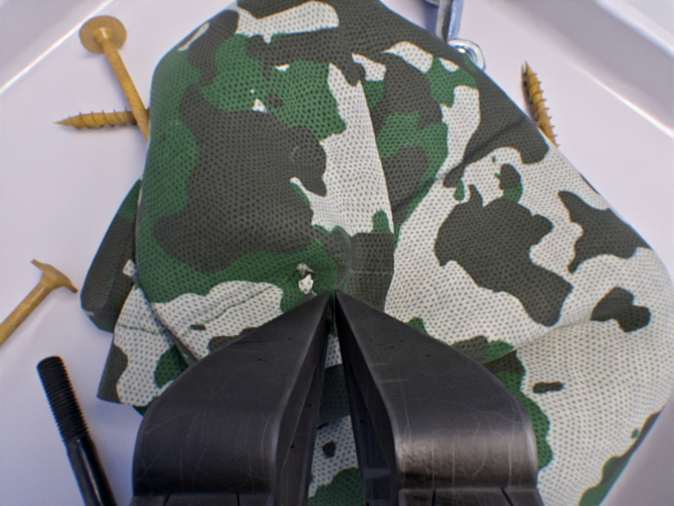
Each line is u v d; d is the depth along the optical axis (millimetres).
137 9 206
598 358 147
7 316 162
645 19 191
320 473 144
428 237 159
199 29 160
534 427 138
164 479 69
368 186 155
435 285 153
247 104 146
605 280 143
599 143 206
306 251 141
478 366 86
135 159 190
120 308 151
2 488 160
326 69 150
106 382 144
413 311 153
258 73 147
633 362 144
